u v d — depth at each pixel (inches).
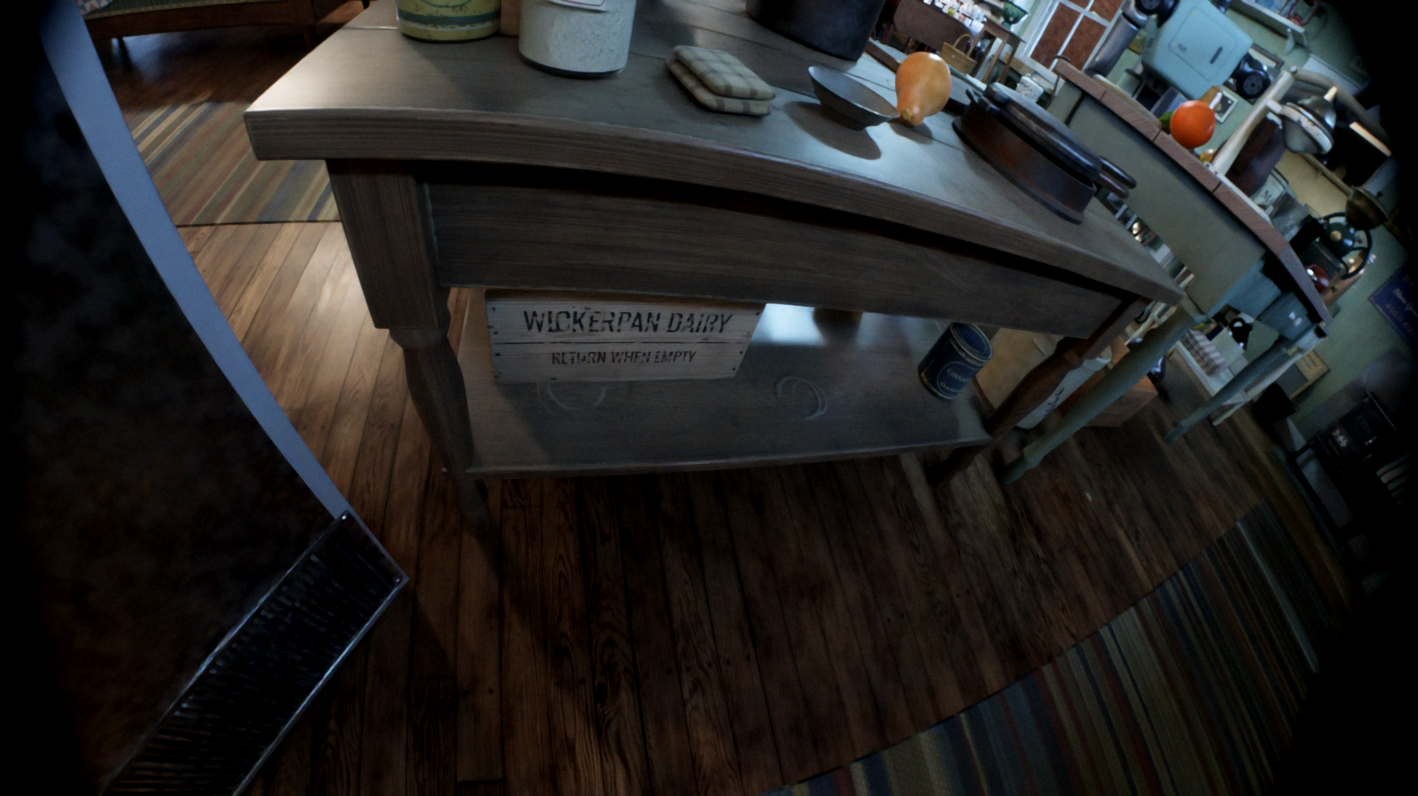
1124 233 22.41
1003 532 37.52
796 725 24.45
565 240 12.97
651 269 14.46
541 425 23.31
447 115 8.24
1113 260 16.82
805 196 11.64
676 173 10.48
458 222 11.68
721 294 15.90
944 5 185.93
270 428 11.18
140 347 6.79
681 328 24.30
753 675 25.75
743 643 26.81
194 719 10.74
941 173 14.30
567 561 27.06
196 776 12.23
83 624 6.54
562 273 13.82
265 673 13.92
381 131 8.03
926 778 23.54
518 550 26.58
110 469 6.74
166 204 33.04
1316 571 53.16
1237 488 59.09
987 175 16.64
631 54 12.87
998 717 26.77
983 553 35.52
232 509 10.64
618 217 12.79
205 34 58.24
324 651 17.47
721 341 25.88
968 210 12.98
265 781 15.14
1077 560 37.84
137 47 51.25
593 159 9.77
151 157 36.18
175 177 35.49
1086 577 36.82
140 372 6.94
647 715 23.03
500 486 28.63
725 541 30.68
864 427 29.42
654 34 15.07
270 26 64.29
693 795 21.02
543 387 24.71
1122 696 29.45
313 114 7.31
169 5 40.11
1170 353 81.17
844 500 35.23
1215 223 22.27
